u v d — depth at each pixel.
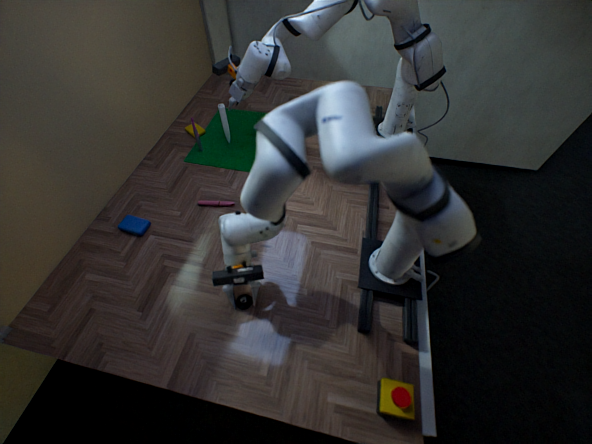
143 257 0.898
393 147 0.367
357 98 0.411
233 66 0.951
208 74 1.586
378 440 0.616
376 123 1.258
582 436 1.326
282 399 0.664
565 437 1.324
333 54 1.928
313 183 1.088
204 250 0.911
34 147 0.756
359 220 0.979
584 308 1.691
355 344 0.736
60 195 0.852
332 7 0.781
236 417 1.382
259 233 0.666
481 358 1.531
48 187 0.812
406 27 0.848
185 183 1.094
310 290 0.826
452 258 0.542
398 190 0.473
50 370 1.513
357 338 0.744
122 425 1.366
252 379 0.689
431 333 1.611
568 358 1.527
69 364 1.530
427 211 0.442
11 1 0.651
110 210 1.016
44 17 0.724
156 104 1.203
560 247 1.947
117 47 0.958
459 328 1.627
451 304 1.712
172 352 0.728
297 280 0.845
